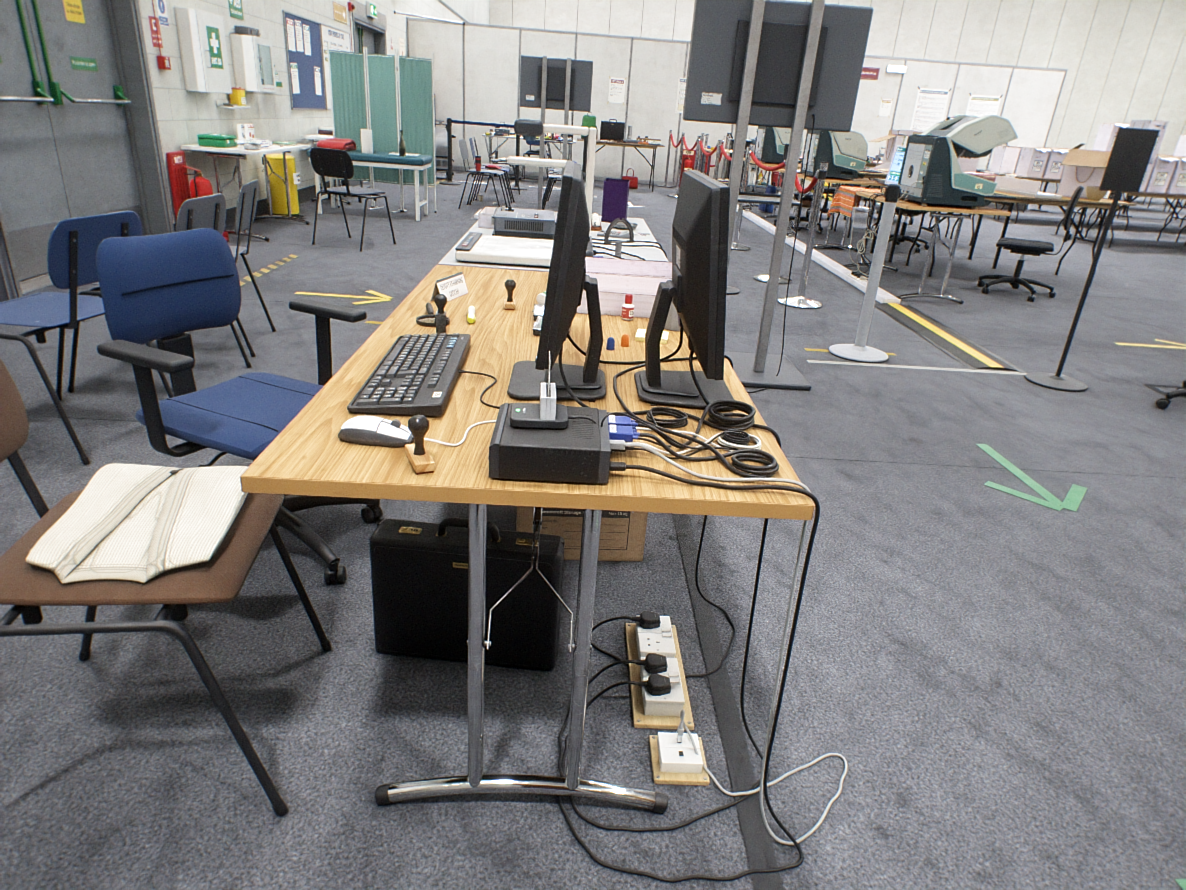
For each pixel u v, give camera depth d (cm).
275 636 186.9
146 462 266.7
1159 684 194.4
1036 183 705.7
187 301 207.4
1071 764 167.1
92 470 258.6
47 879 127.7
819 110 360.6
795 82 353.7
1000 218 1342.7
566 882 132.9
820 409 366.2
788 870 138.2
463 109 1454.8
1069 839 149.1
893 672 190.8
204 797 143.8
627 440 116.9
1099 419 381.0
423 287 220.0
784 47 347.9
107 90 552.7
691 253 129.3
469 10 2169.1
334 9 990.3
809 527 256.9
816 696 180.7
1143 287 759.6
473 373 150.2
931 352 477.7
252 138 667.1
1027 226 1243.7
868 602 218.4
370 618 195.8
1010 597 226.2
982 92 1467.4
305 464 110.6
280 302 478.0
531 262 257.6
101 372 343.7
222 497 143.1
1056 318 596.9
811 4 340.7
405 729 162.3
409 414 129.5
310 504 223.6
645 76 1440.6
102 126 548.7
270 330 421.6
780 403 370.2
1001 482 302.2
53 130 498.5
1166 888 141.0
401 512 246.9
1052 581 236.3
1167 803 159.3
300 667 177.5
